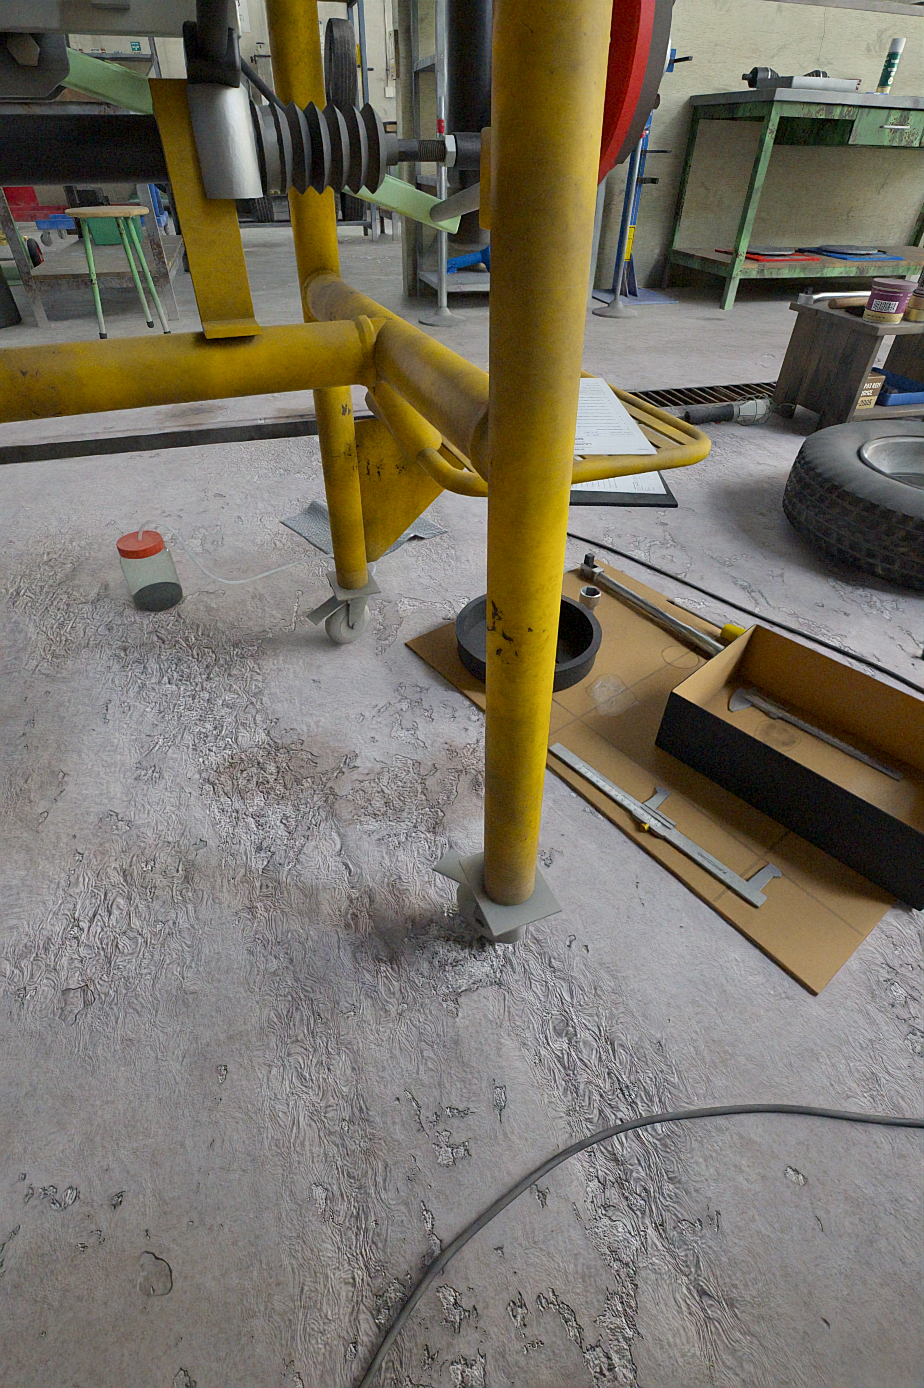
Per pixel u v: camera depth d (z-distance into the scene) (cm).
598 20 23.5
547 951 64.8
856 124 283.4
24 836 74.7
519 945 65.3
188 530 133.5
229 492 148.0
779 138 322.9
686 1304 44.8
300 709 92.0
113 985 61.6
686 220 352.1
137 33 42.9
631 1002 61.0
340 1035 58.5
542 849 74.2
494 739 45.8
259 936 65.7
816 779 69.9
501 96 25.1
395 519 94.1
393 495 91.6
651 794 79.9
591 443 71.4
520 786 47.7
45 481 152.3
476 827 76.5
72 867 71.6
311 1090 55.0
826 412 178.4
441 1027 59.1
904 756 83.8
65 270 276.8
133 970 62.8
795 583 119.9
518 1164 51.1
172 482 152.2
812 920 67.0
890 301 155.3
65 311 306.3
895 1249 47.0
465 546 129.3
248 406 194.2
